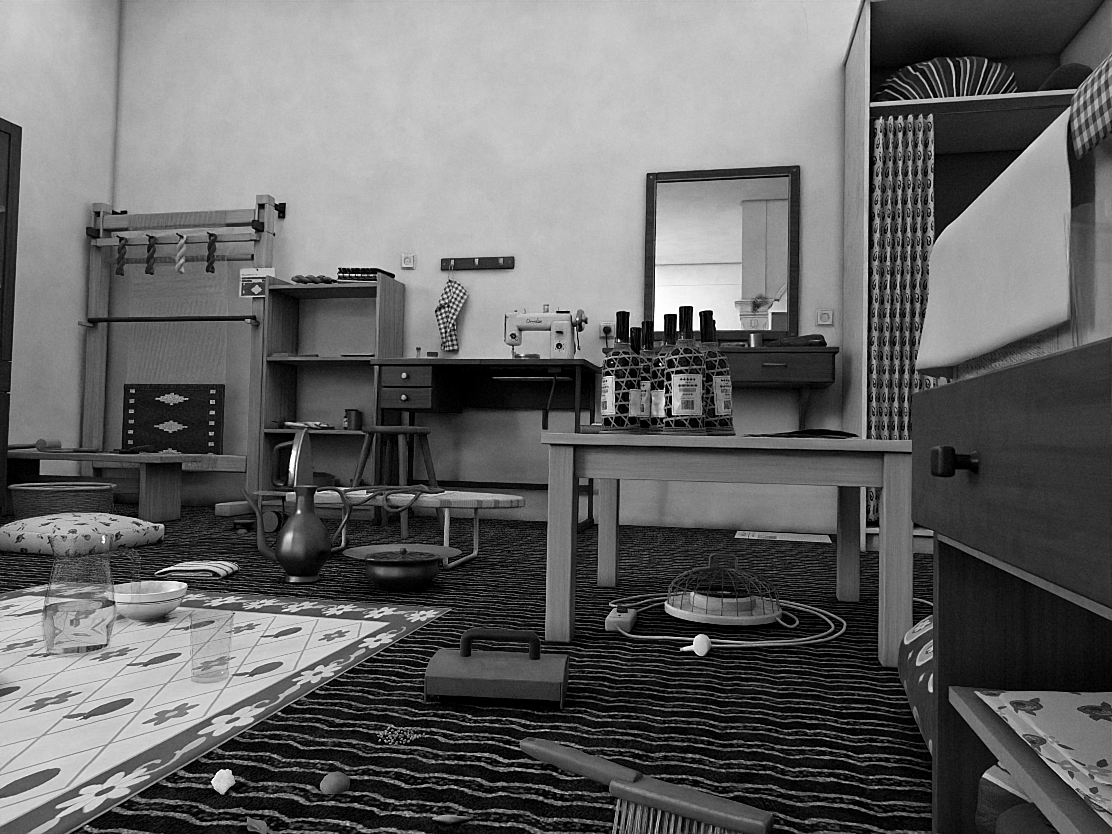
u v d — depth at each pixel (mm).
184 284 4501
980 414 551
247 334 4404
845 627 1785
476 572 2439
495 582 2277
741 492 3806
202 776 952
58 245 4256
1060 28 3354
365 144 4293
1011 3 3174
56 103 4231
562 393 3949
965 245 1869
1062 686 717
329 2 4371
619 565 2638
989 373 533
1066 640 718
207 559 2577
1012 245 1580
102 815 850
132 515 3866
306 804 886
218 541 3009
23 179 4042
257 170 4428
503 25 4150
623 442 1591
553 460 1633
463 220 4158
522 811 880
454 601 2000
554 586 1623
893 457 1494
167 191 4547
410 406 3661
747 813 756
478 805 892
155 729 1096
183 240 4190
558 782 956
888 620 1485
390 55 4281
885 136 3182
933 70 3241
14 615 1744
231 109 4478
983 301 1750
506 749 1055
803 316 3775
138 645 1523
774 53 3849
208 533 3241
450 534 3382
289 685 1300
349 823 844
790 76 3829
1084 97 1256
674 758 1037
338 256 4303
